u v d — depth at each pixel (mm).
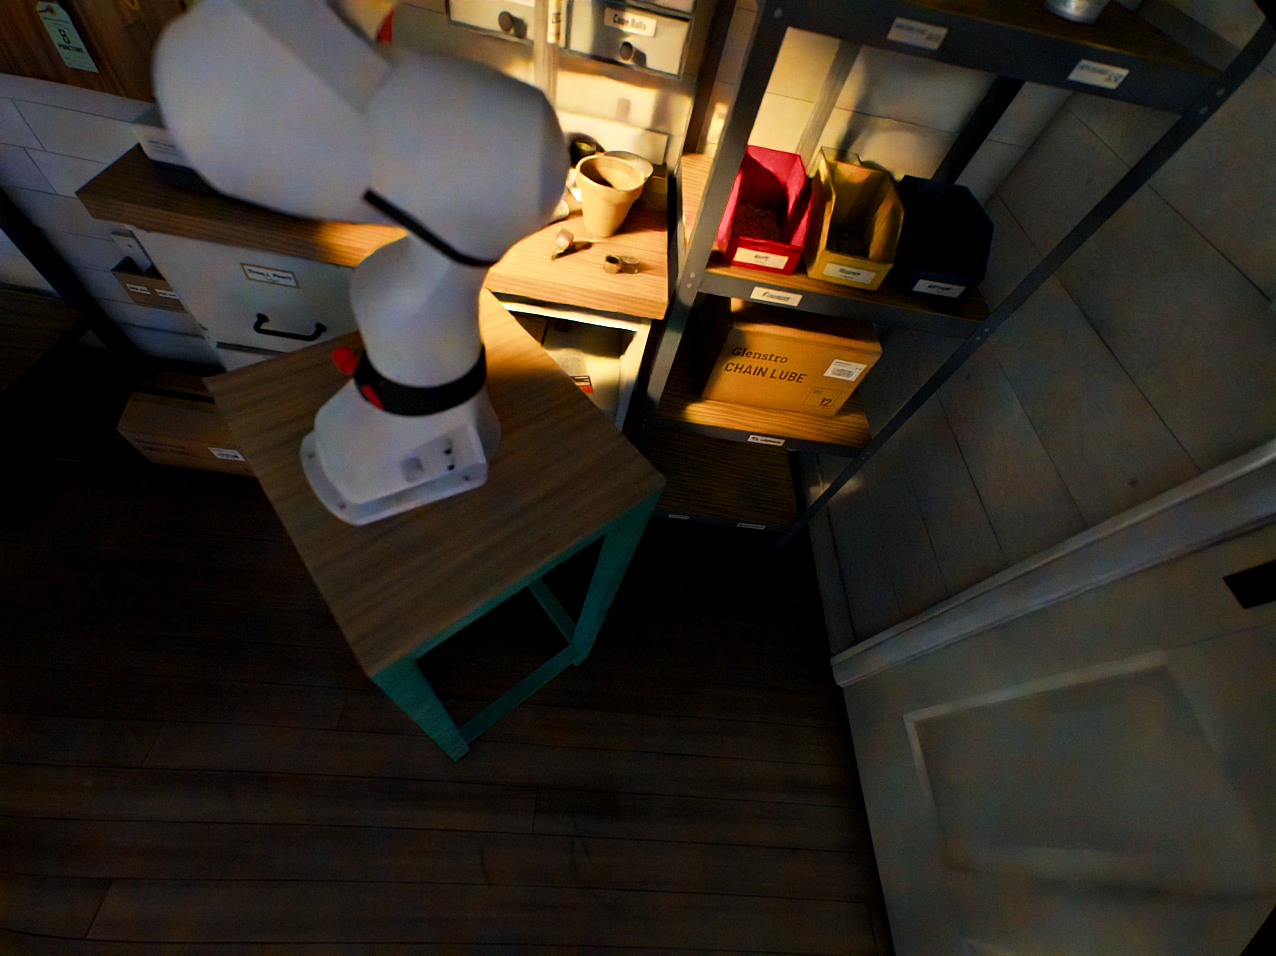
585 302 863
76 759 1102
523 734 1262
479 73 334
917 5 579
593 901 1110
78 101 1101
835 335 1084
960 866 1022
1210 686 681
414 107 321
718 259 880
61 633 1222
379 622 503
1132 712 764
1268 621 636
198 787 1107
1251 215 706
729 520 1534
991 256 1132
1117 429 828
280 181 334
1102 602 816
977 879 971
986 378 1097
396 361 470
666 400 1199
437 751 1212
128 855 1035
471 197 351
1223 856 649
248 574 1360
